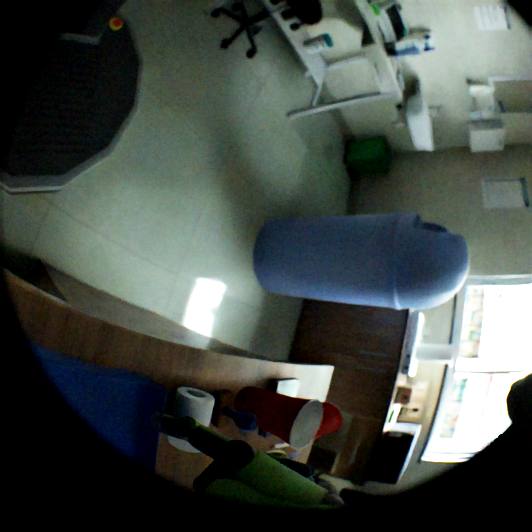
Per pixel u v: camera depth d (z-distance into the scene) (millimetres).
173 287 1066
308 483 83
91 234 783
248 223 1476
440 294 1031
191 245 1160
